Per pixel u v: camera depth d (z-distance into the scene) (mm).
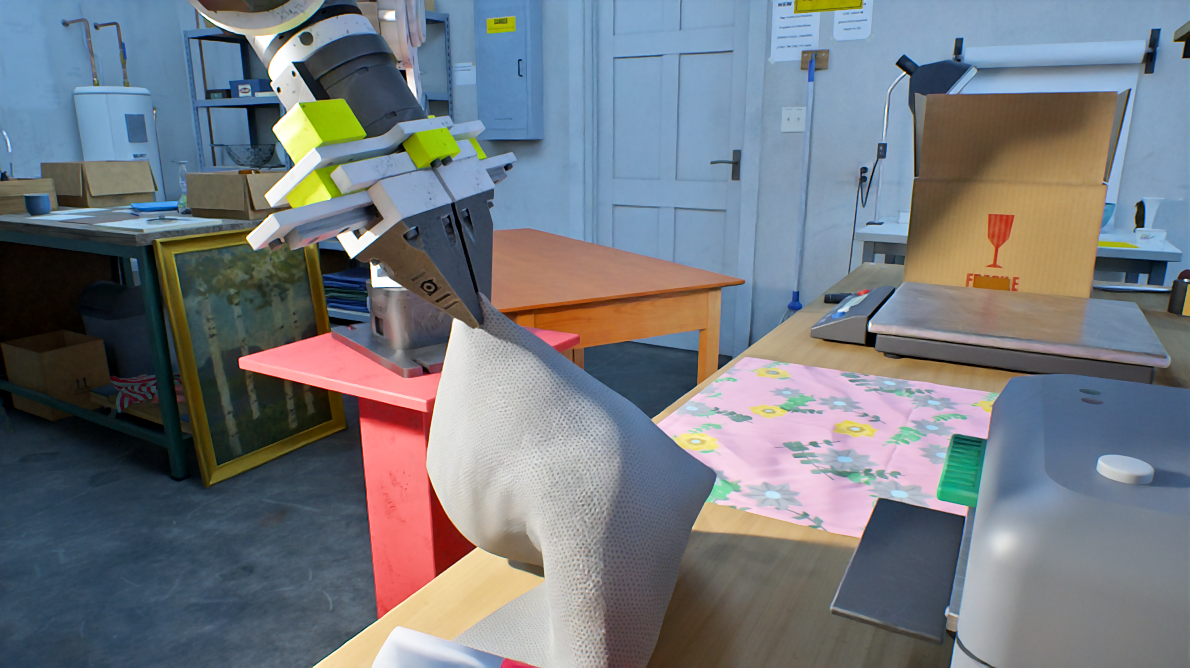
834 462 615
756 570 463
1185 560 223
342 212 335
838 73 3295
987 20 2967
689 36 3703
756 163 3555
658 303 1989
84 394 3196
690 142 3842
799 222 3467
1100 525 237
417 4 596
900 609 320
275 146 5261
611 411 383
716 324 2098
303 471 2635
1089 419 314
